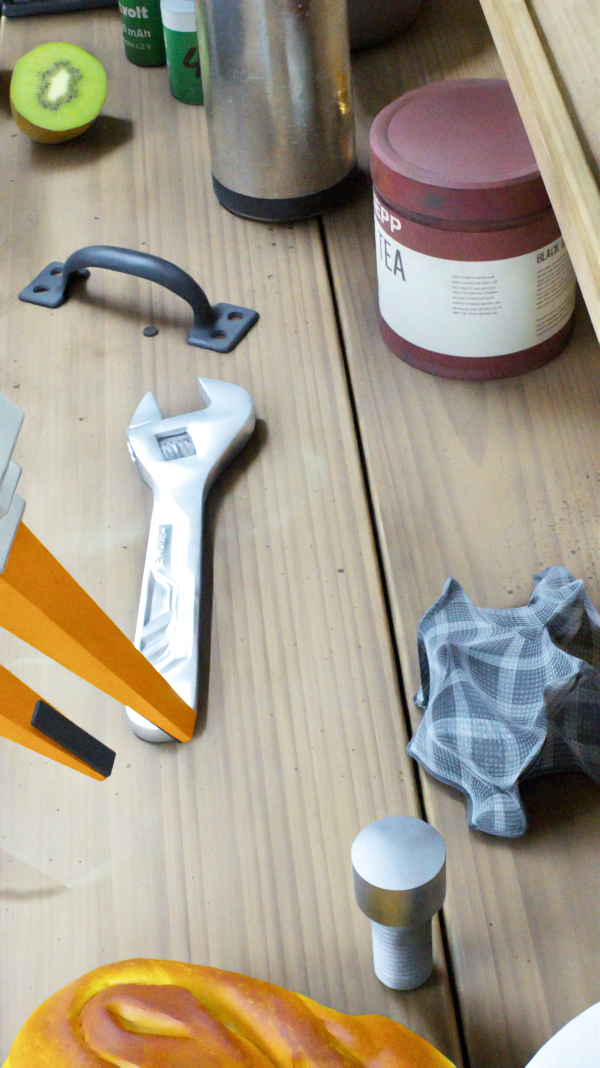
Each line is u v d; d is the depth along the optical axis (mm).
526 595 795
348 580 808
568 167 591
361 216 1003
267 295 958
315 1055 590
